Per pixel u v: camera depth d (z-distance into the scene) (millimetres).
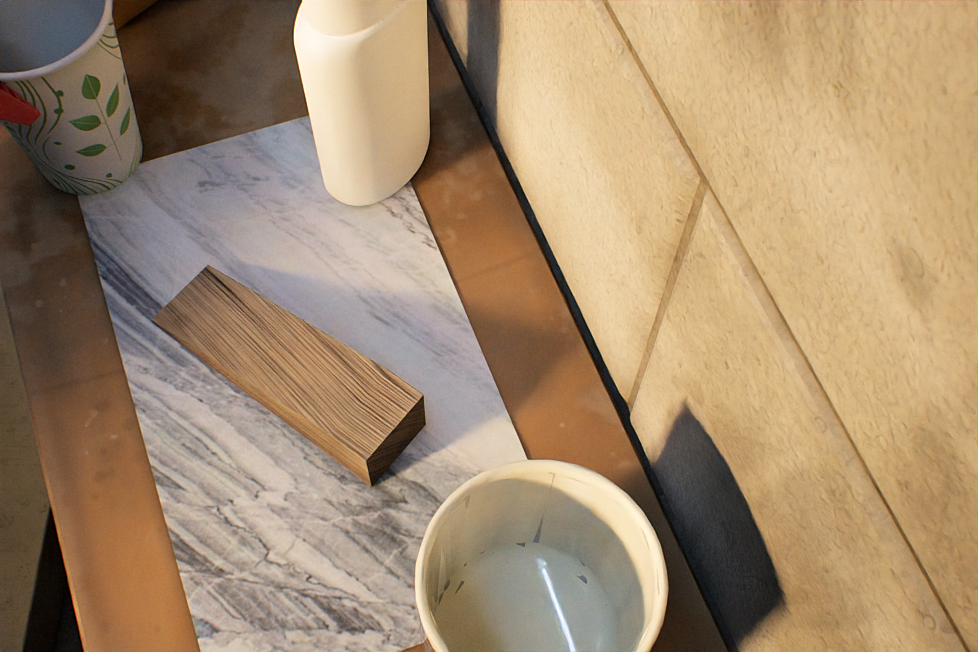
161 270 592
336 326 581
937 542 310
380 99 539
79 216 607
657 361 489
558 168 539
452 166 627
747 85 330
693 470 490
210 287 580
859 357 318
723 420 436
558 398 568
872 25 262
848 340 321
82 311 582
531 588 517
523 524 493
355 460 523
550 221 583
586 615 512
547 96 519
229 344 557
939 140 252
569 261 573
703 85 358
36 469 1346
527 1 503
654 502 545
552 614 512
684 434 486
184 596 519
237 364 549
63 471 544
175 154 625
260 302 569
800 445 376
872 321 305
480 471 548
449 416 561
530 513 478
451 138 636
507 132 608
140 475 544
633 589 460
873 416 321
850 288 311
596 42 438
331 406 525
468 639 506
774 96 317
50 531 1329
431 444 554
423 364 573
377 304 587
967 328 265
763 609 462
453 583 514
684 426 483
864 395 322
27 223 604
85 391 563
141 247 598
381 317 584
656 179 423
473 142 635
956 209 254
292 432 555
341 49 496
